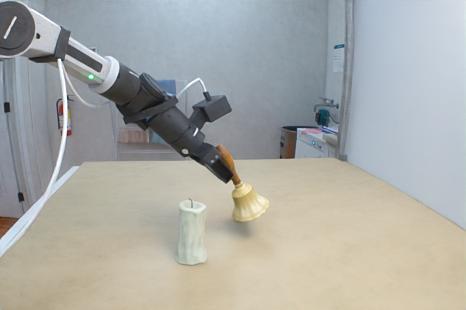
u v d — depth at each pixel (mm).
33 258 446
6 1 204
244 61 2597
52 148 2678
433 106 614
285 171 963
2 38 211
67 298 362
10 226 2065
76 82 2525
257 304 369
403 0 662
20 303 332
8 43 218
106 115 2637
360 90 973
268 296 385
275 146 2852
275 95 2708
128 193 766
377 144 886
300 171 962
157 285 411
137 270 446
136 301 373
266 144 2838
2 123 1969
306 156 2056
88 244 512
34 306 333
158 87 443
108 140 2704
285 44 2576
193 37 2502
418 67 657
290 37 2559
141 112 433
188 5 2415
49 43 272
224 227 596
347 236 537
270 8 2469
